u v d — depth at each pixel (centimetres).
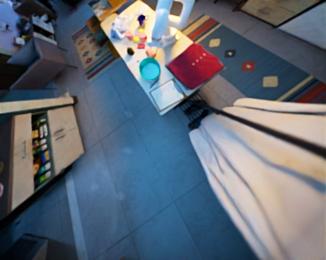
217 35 150.9
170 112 133.3
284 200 21.8
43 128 127.1
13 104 106.7
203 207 96.8
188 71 73.2
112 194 120.5
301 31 112.8
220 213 92.7
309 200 19.9
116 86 170.3
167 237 96.7
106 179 127.6
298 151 29.8
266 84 114.9
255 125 31.8
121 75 175.1
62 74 219.0
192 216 96.8
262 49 128.0
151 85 84.6
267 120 41.2
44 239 122.5
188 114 112.9
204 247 88.7
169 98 76.6
